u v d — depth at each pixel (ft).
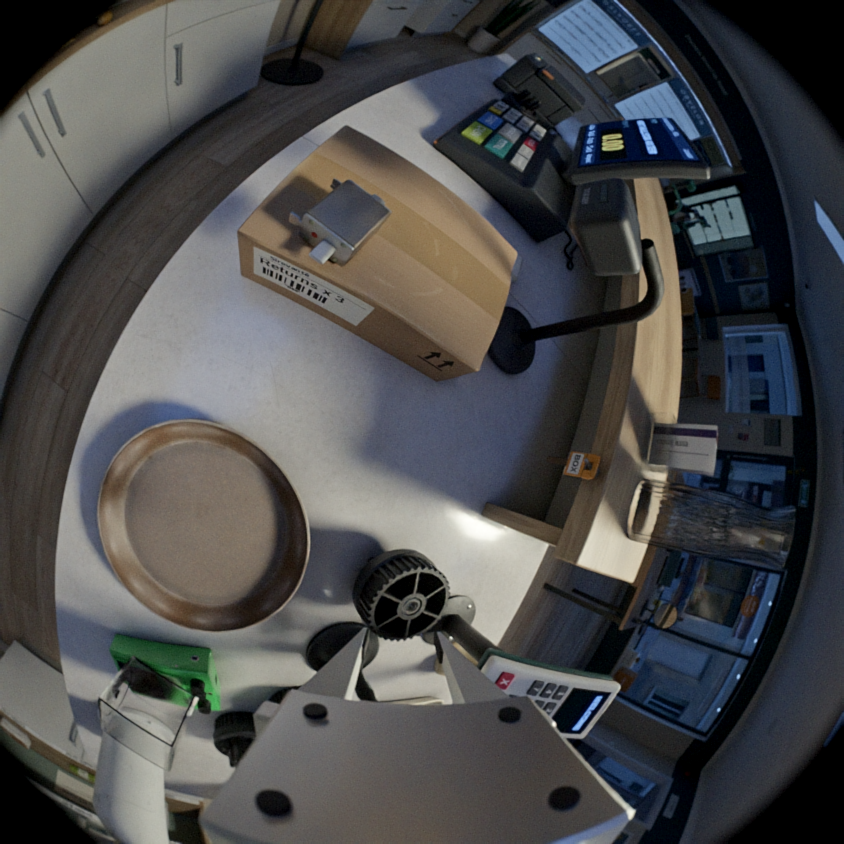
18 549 1.370
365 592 0.828
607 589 8.929
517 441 1.335
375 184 0.674
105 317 2.276
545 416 1.430
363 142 0.636
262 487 0.820
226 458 0.764
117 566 0.529
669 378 1.144
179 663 0.582
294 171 0.561
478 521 1.250
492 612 1.356
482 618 1.324
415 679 1.155
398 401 1.039
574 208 0.510
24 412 1.609
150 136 1.516
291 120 3.025
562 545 0.812
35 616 1.309
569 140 1.723
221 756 0.649
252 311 0.786
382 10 1.811
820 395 4.348
